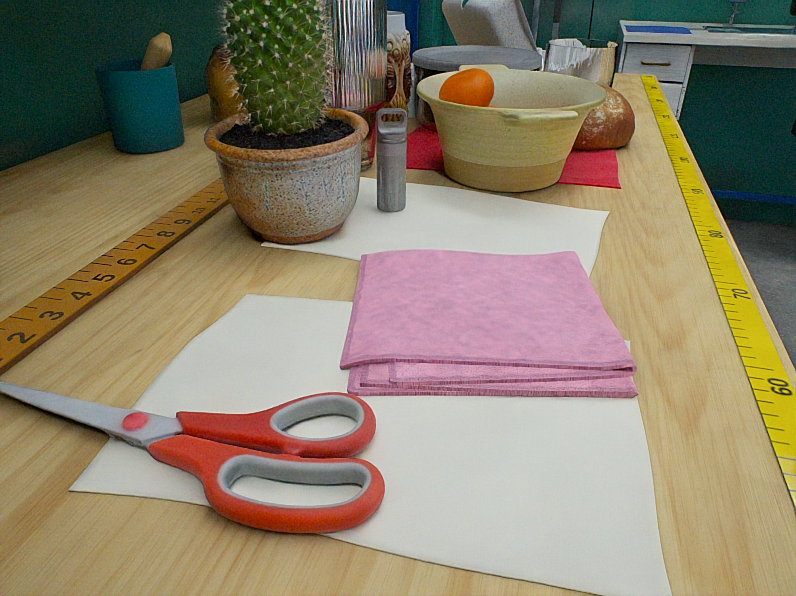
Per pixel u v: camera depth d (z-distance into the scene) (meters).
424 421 0.289
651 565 0.221
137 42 0.802
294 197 0.422
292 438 0.261
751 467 0.265
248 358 0.332
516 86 0.627
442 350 0.324
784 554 0.227
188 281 0.410
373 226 0.490
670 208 0.528
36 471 0.261
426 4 2.315
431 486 0.254
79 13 0.704
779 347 0.345
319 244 0.459
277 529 0.230
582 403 0.300
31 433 0.282
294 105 0.413
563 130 0.527
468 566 0.221
